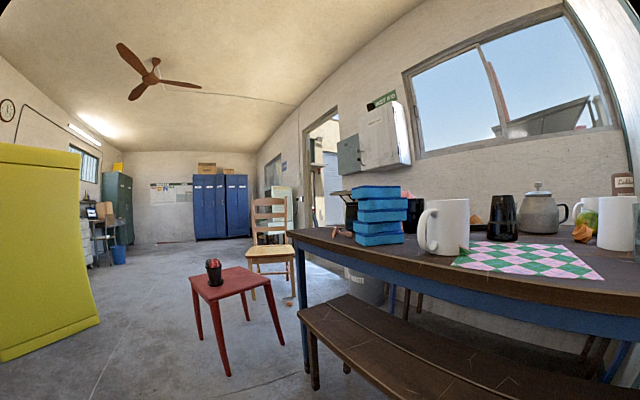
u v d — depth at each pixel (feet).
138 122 7.926
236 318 4.020
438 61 3.322
